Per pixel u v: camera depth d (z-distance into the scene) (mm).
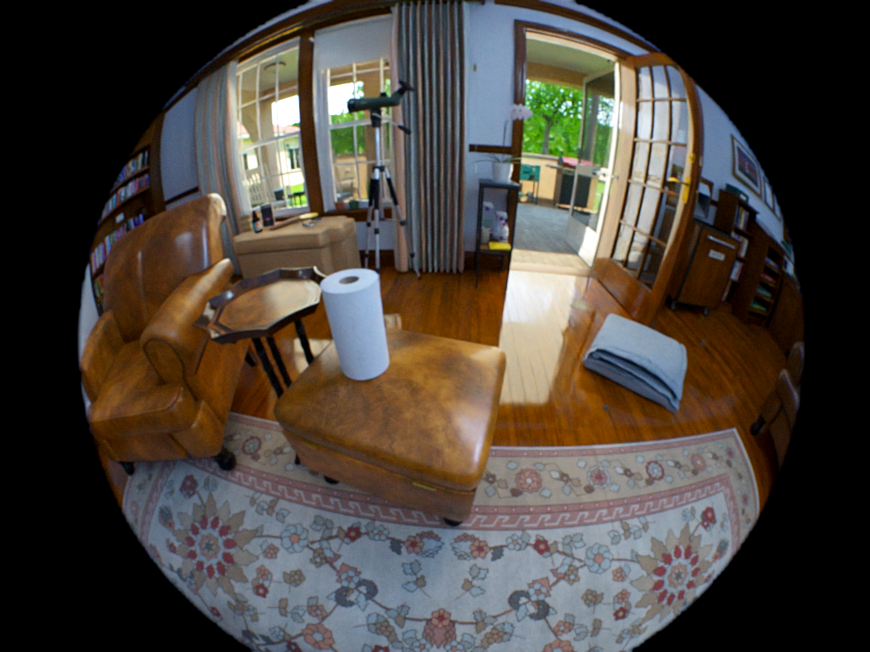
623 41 929
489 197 1983
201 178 1738
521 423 1078
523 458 942
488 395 644
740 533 445
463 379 670
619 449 938
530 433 1037
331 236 1813
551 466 909
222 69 1052
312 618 477
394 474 568
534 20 1034
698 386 1184
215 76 1087
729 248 1405
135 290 752
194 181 1872
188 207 829
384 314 1734
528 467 912
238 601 444
